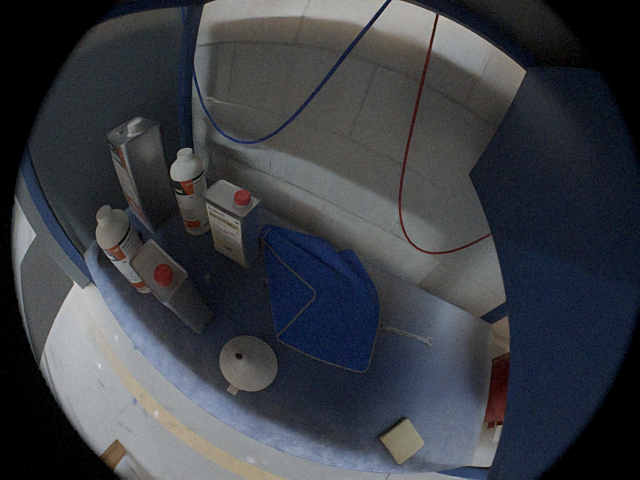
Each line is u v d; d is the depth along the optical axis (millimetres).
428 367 416
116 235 210
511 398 66
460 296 709
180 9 188
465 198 474
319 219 740
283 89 463
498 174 216
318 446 250
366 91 403
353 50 337
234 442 305
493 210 209
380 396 351
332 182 618
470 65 254
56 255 177
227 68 446
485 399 354
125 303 293
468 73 270
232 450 284
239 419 251
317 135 532
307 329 420
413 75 333
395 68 338
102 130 254
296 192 698
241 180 761
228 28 335
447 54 262
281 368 351
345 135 503
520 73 192
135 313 295
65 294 253
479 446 341
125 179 309
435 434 285
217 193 368
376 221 650
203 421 317
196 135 685
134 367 316
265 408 284
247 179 745
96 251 314
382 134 464
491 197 222
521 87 157
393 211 601
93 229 352
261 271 481
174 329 320
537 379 56
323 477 282
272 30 334
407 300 539
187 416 305
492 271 570
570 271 68
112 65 144
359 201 626
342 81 404
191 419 304
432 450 251
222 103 546
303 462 313
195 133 679
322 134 524
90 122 191
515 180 172
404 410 332
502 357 505
